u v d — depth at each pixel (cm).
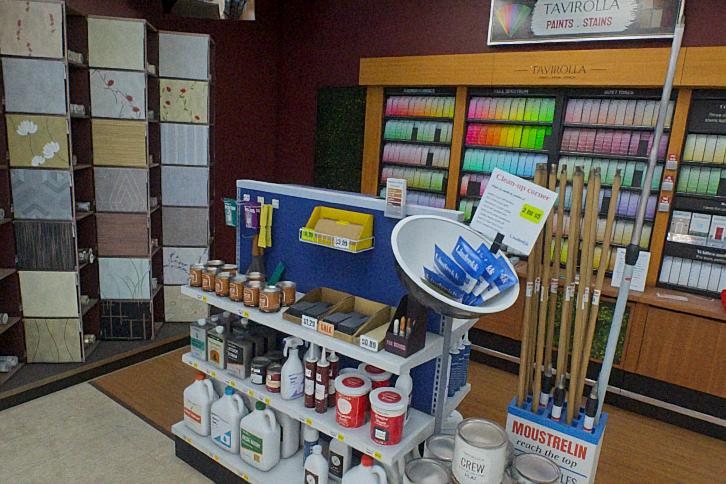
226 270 230.8
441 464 172.7
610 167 334.3
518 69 342.8
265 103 510.5
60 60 272.1
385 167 441.9
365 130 438.9
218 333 227.7
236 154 491.1
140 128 316.6
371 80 413.1
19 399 280.2
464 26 396.1
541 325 183.6
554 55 327.9
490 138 379.2
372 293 210.3
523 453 181.6
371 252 207.7
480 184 389.8
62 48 271.2
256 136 508.4
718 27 301.9
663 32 312.2
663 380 301.3
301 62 498.4
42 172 280.8
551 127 355.8
